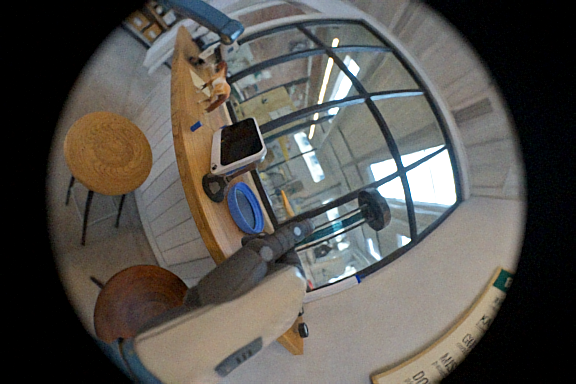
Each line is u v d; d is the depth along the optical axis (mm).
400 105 1472
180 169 226
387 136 494
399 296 321
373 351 177
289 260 117
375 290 427
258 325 55
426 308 195
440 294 194
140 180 267
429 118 1064
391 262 526
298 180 7606
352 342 247
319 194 7591
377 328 252
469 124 472
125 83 402
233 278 70
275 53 2102
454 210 457
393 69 1103
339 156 5603
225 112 503
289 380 164
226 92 301
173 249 599
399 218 2726
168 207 577
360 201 442
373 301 377
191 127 250
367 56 1176
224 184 271
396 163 513
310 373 178
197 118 295
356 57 1577
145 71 613
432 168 1545
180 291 265
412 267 403
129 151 230
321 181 7527
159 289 205
